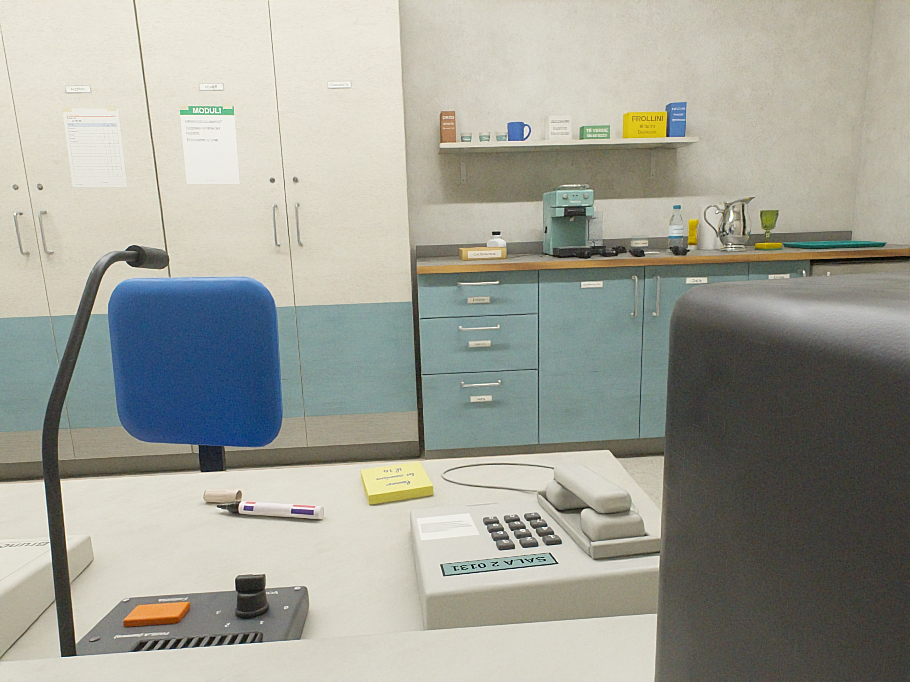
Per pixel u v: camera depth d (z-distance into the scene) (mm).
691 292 124
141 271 2464
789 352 95
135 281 1314
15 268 2428
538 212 3010
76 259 2437
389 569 551
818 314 93
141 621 437
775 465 100
